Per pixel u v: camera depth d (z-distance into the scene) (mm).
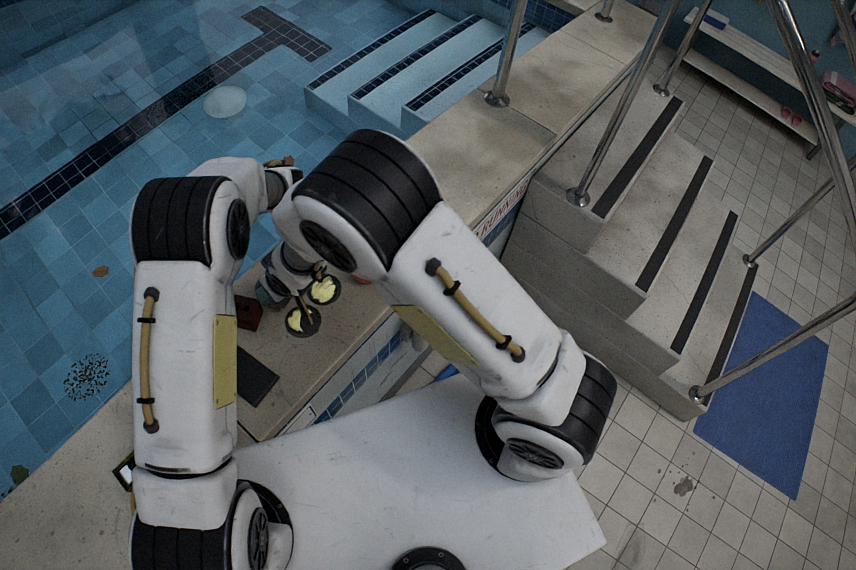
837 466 1704
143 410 304
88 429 749
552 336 381
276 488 472
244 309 878
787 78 2591
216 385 334
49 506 668
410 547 457
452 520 477
